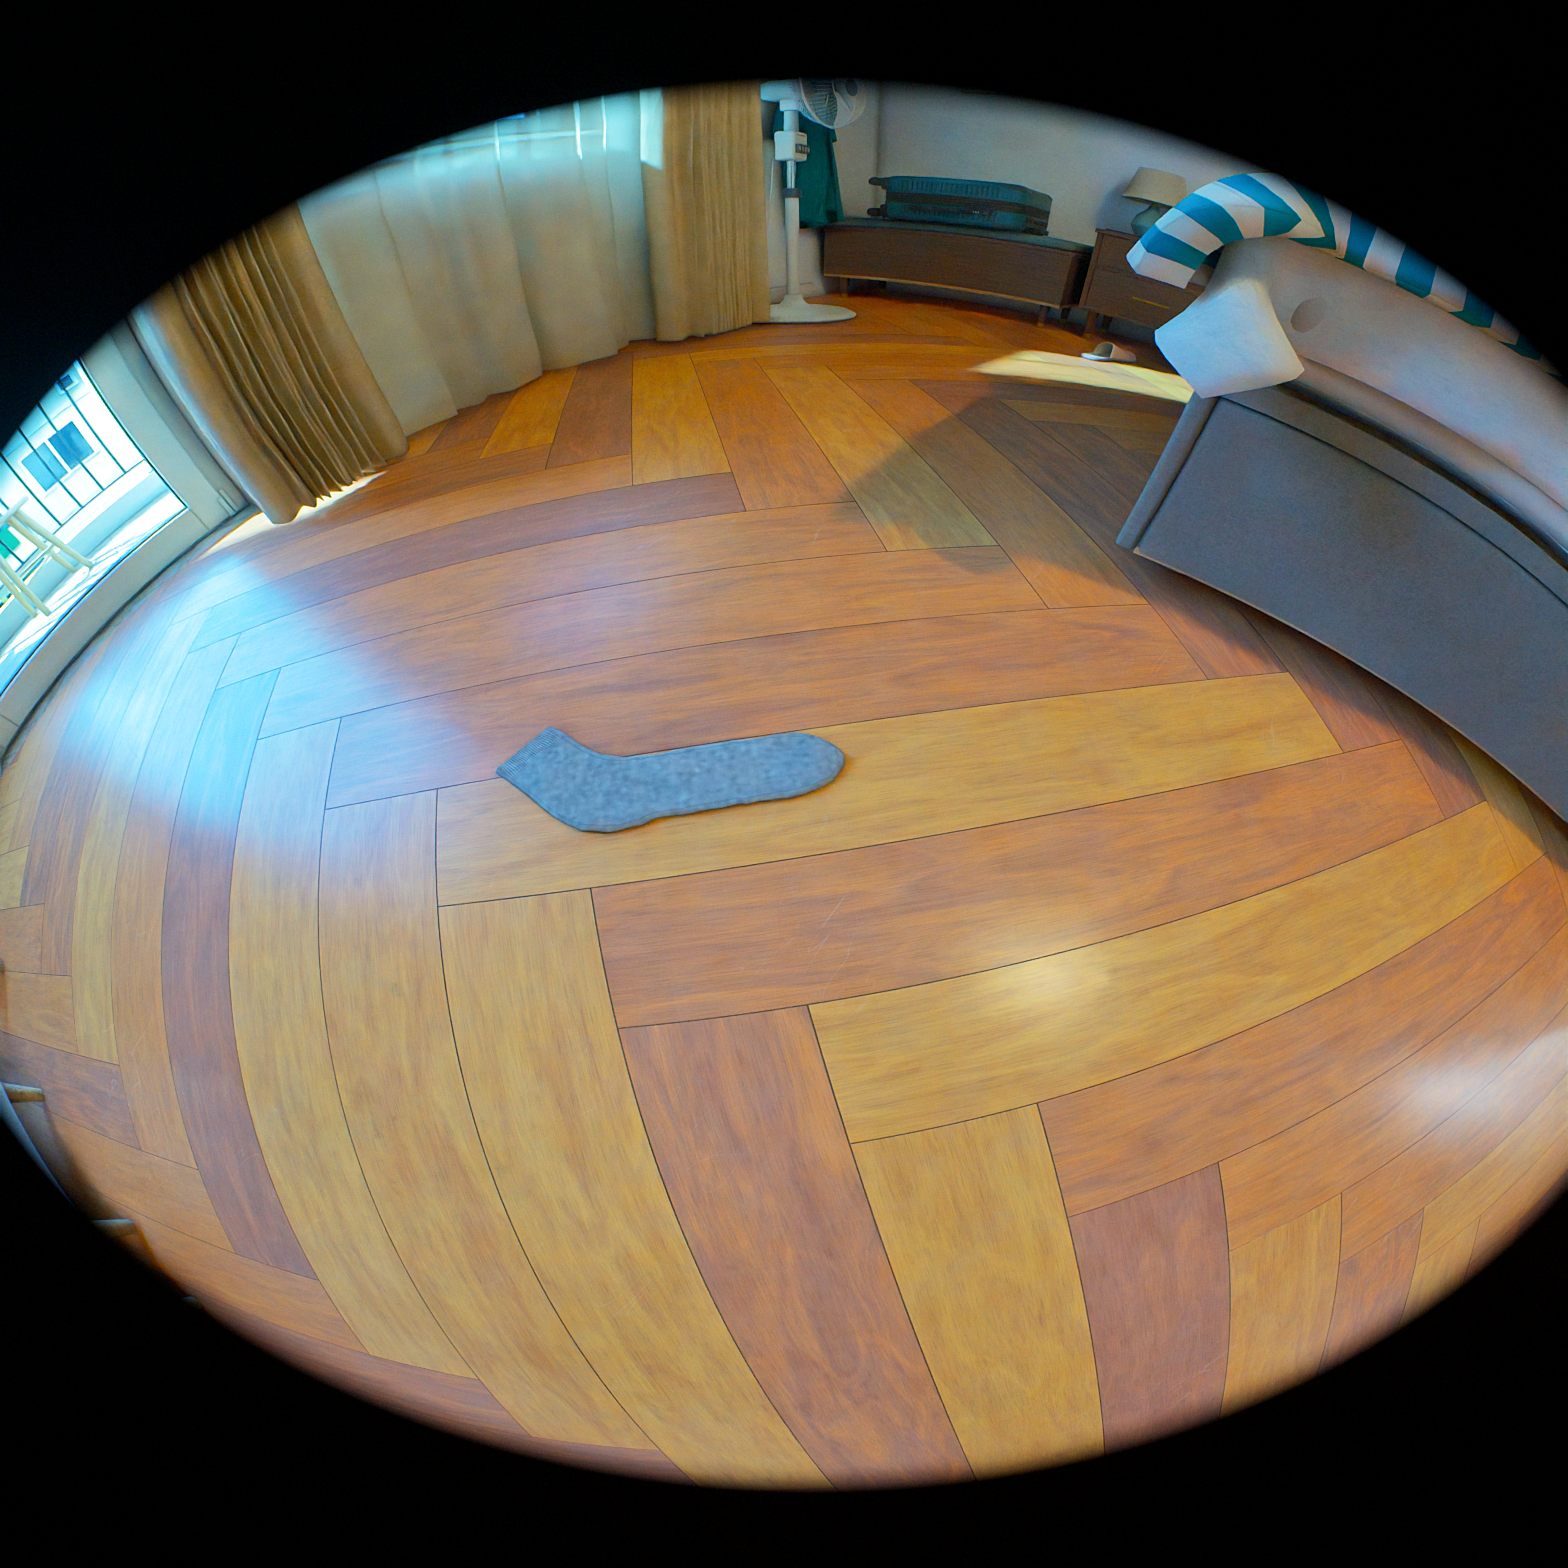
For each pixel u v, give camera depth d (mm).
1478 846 439
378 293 519
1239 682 538
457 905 423
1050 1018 385
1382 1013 361
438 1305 231
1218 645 563
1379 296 140
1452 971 371
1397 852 440
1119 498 705
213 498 715
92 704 551
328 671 547
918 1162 333
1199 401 353
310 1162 294
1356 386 247
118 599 650
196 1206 228
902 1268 284
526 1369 198
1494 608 320
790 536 632
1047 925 420
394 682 535
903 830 458
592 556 620
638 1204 312
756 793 465
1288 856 443
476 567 621
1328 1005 372
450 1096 346
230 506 773
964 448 759
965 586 592
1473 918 397
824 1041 380
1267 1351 165
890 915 426
